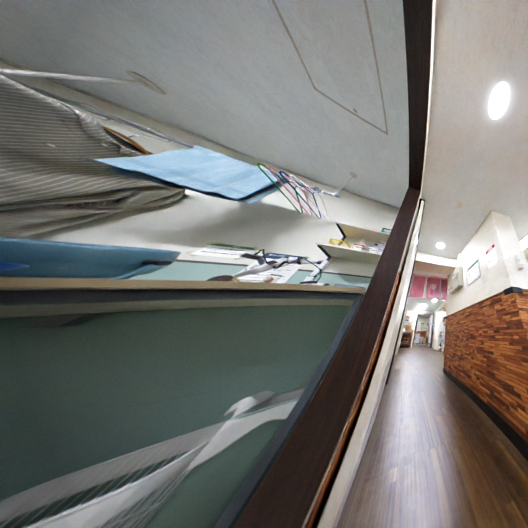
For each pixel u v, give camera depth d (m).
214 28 1.028
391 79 1.028
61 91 1.309
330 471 0.478
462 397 1.481
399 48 0.953
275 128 1.300
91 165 0.967
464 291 2.191
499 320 1.231
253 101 1.205
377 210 1.720
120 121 1.053
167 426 0.740
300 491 0.423
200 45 1.080
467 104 1.050
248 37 1.020
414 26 0.732
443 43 0.897
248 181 1.070
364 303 0.647
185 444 0.691
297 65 1.048
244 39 1.028
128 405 0.751
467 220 1.997
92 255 0.752
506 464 0.830
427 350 6.009
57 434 0.719
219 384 0.795
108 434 0.725
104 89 1.319
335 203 1.546
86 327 0.823
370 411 0.598
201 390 0.783
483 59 0.930
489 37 0.889
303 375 0.854
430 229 2.166
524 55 0.932
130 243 0.980
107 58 1.206
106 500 0.497
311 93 1.120
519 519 0.659
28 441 0.711
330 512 0.483
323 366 0.602
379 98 1.091
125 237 0.989
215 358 0.826
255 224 1.185
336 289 0.731
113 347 0.807
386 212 1.760
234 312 0.912
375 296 0.680
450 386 1.771
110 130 0.991
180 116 1.352
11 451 0.703
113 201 1.014
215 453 0.542
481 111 1.077
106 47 1.173
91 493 0.650
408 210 1.119
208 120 1.338
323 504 0.546
